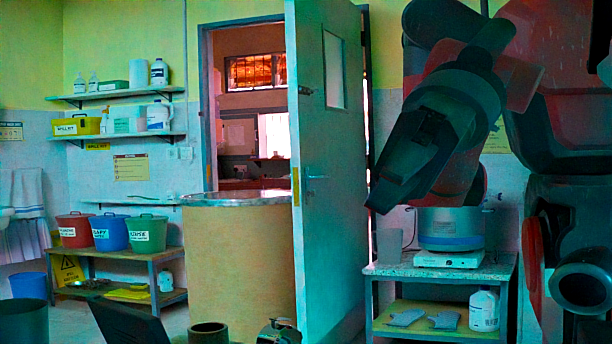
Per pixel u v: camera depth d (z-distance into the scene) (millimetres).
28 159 3734
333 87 2739
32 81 3765
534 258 860
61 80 4011
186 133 3640
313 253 2402
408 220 3185
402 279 2627
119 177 3886
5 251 3448
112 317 574
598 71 258
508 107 623
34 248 3640
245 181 6019
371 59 3195
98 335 3075
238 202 2534
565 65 756
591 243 824
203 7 3556
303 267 2302
